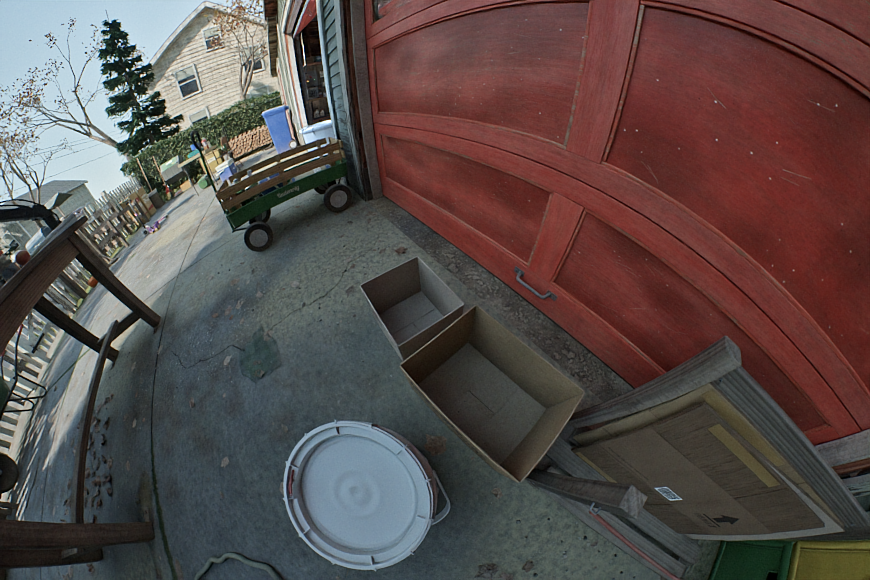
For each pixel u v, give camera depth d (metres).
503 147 0.599
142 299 0.681
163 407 0.340
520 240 0.762
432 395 0.611
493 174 0.702
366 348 0.719
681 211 0.297
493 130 0.588
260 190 0.906
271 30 1.661
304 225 1.260
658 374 0.472
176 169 2.396
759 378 0.181
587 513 0.293
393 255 1.058
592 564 0.192
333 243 1.122
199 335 0.631
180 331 0.614
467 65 0.508
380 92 0.906
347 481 0.269
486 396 0.614
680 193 0.289
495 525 0.333
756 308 0.188
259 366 0.604
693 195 0.266
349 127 1.068
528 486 0.410
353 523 0.209
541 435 0.414
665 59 0.168
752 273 0.188
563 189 0.525
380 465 0.302
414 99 0.767
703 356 0.172
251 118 3.635
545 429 0.426
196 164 3.066
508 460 0.439
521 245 0.770
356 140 1.117
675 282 0.372
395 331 0.765
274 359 0.637
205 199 1.987
